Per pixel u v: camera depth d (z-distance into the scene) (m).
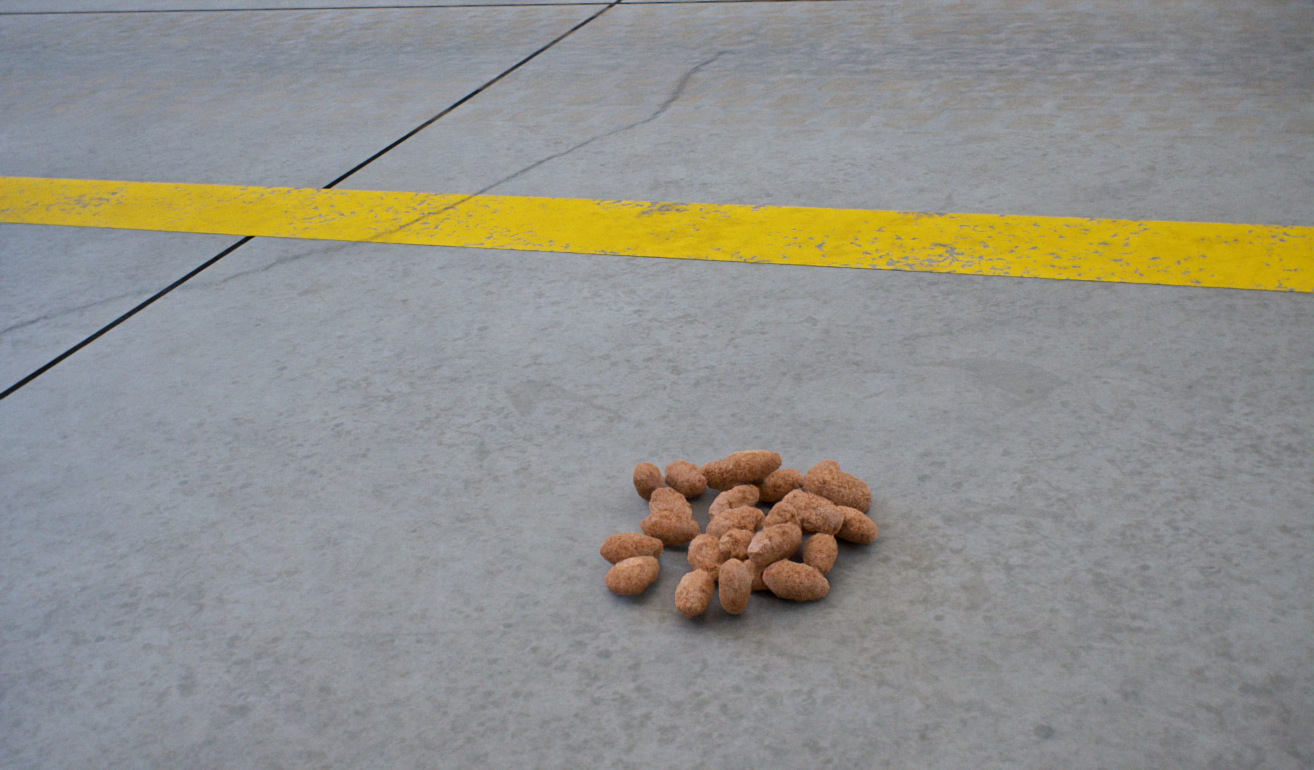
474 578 0.686
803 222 1.034
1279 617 0.598
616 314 0.931
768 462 0.704
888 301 0.904
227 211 1.191
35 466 0.834
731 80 1.368
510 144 1.269
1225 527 0.657
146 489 0.796
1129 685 0.571
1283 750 0.531
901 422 0.771
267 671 0.639
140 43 1.786
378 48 1.631
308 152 1.312
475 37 1.627
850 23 1.504
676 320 0.914
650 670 0.611
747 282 0.953
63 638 0.679
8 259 1.148
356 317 0.972
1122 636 0.598
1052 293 0.889
